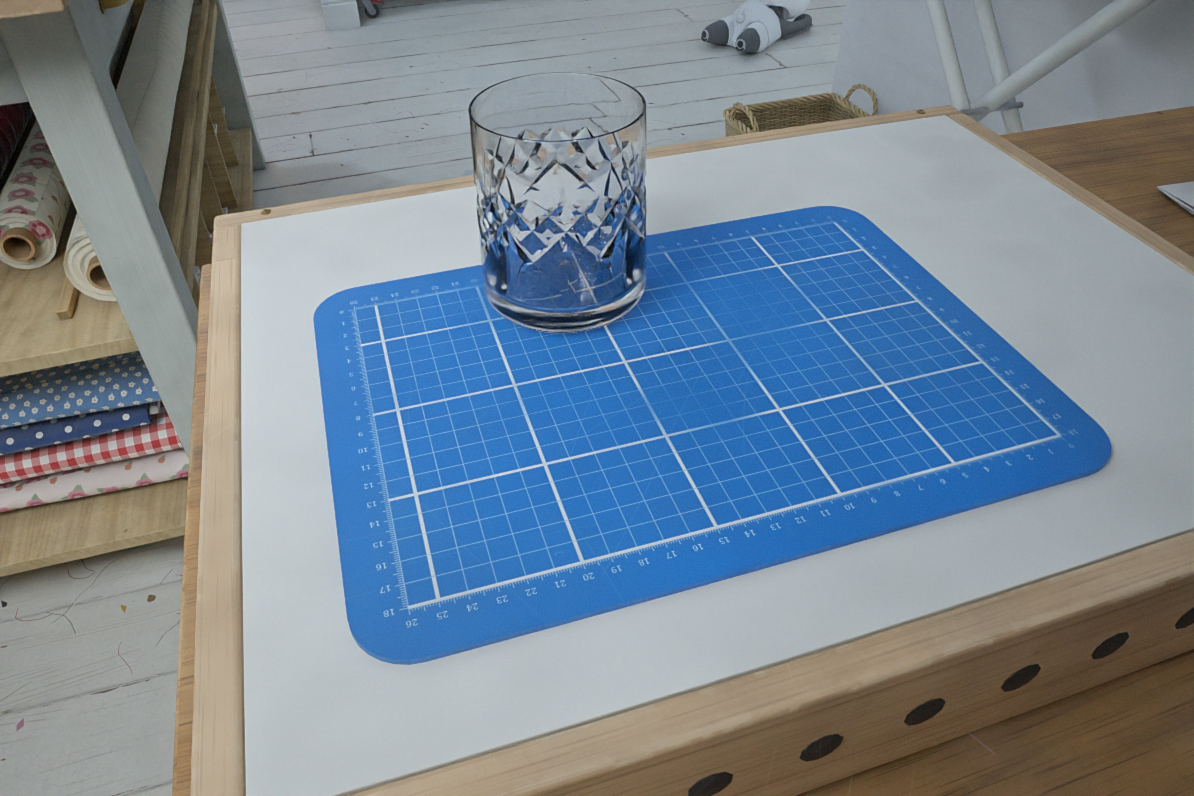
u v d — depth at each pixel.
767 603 0.282
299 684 0.261
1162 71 1.462
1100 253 0.446
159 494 1.309
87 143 0.889
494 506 0.312
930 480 0.319
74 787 1.090
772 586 0.287
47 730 1.150
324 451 0.339
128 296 1.009
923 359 0.374
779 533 0.301
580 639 0.272
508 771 0.240
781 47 3.187
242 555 0.300
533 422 0.346
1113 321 0.400
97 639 1.261
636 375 0.368
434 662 0.267
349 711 0.254
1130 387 0.363
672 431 0.341
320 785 0.237
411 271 0.439
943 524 0.306
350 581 0.287
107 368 1.220
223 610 0.282
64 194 1.239
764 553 0.294
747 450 0.332
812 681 0.260
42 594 1.324
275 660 0.267
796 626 0.275
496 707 0.255
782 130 0.566
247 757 0.243
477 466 0.328
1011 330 0.395
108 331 1.058
